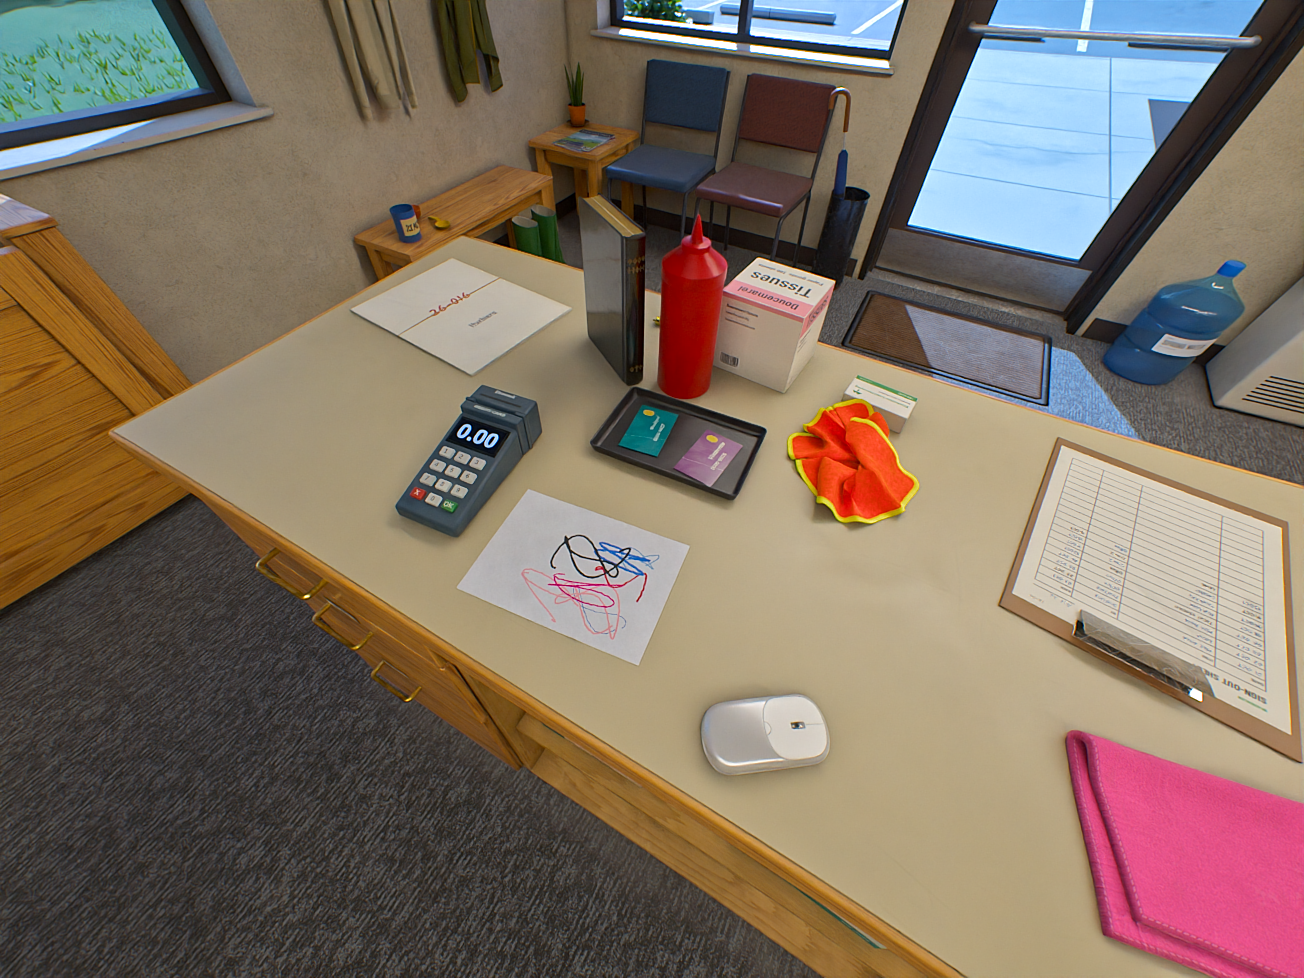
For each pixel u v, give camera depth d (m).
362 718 1.373
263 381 0.768
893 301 2.723
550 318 0.872
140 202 1.606
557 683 0.487
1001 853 0.405
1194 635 0.520
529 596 0.544
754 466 0.666
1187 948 0.370
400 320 0.866
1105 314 2.440
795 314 0.668
